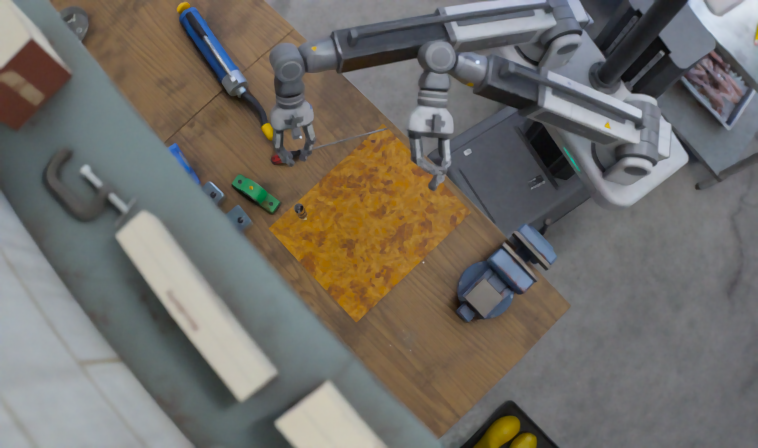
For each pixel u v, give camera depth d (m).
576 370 2.394
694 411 2.343
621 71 1.360
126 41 1.742
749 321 2.415
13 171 0.816
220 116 1.690
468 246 1.615
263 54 1.726
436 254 1.611
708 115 2.365
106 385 0.660
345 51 1.211
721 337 2.405
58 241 0.795
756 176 2.549
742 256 2.475
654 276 2.465
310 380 0.759
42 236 0.797
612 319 2.433
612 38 1.428
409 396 1.540
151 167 0.814
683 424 2.333
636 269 2.472
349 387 0.757
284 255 1.614
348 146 1.669
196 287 0.723
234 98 1.700
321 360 0.764
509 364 1.553
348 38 1.207
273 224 1.628
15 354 0.516
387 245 1.616
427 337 1.570
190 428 0.746
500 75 1.179
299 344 0.768
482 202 2.264
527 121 2.279
